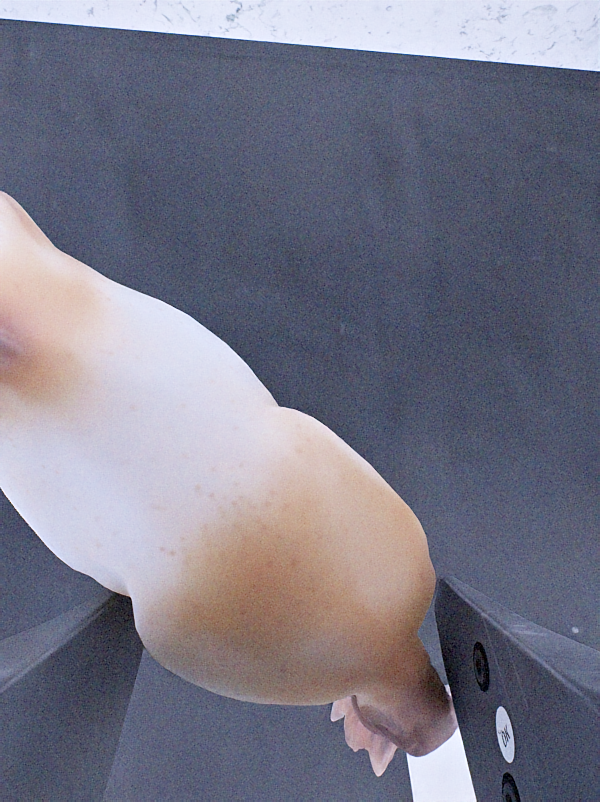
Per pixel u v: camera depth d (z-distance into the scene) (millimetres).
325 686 116
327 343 309
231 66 337
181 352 113
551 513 295
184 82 335
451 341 310
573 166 330
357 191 325
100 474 105
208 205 322
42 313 103
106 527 106
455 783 272
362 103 335
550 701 88
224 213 321
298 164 327
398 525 119
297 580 105
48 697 93
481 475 298
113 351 108
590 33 317
